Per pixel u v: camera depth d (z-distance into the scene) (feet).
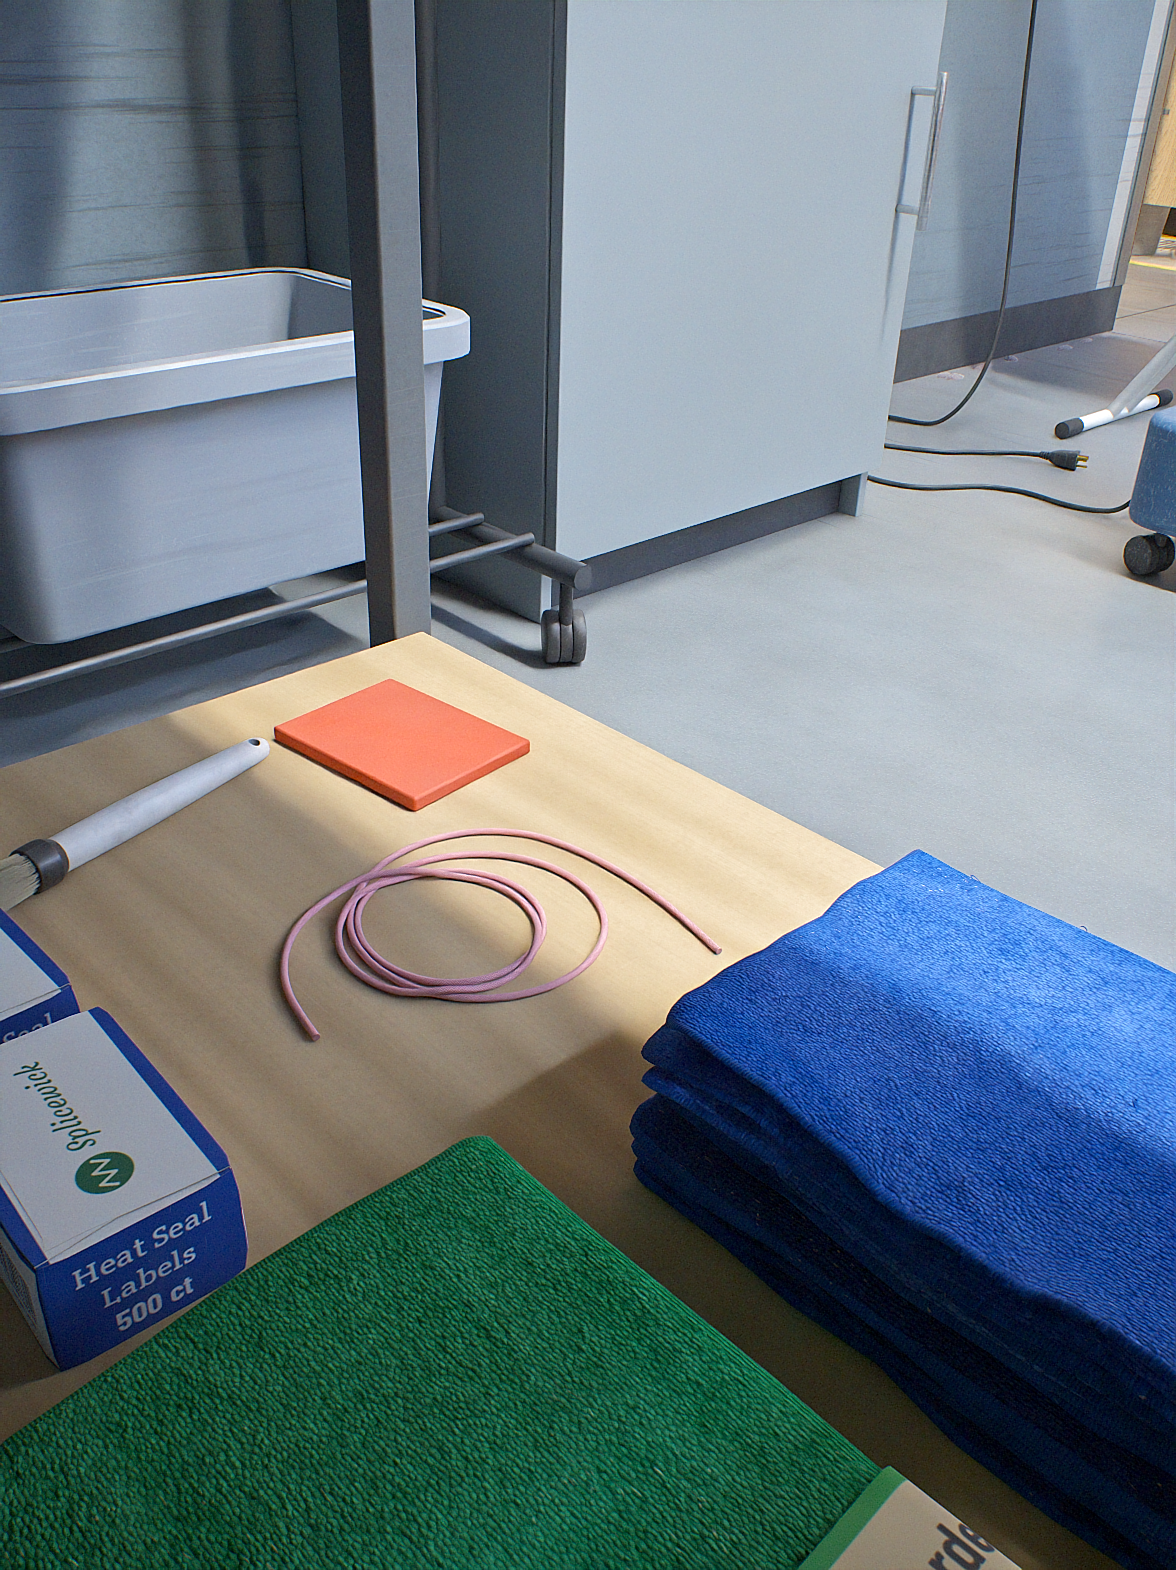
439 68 4.328
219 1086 1.909
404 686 2.961
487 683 3.061
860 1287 1.529
